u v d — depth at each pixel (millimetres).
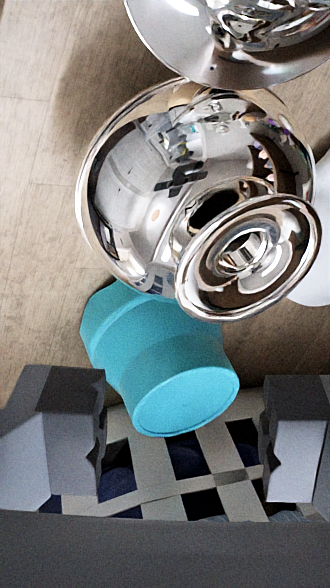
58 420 93
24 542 55
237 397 535
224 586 51
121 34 275
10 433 86
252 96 249
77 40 269
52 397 96
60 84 283
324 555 55
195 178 237
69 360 438
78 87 287
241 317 278
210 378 368
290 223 250
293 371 574
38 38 261
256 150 241
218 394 386
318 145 374
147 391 353
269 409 104
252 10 202
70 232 353
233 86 241
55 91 284
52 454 96
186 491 429
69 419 93
